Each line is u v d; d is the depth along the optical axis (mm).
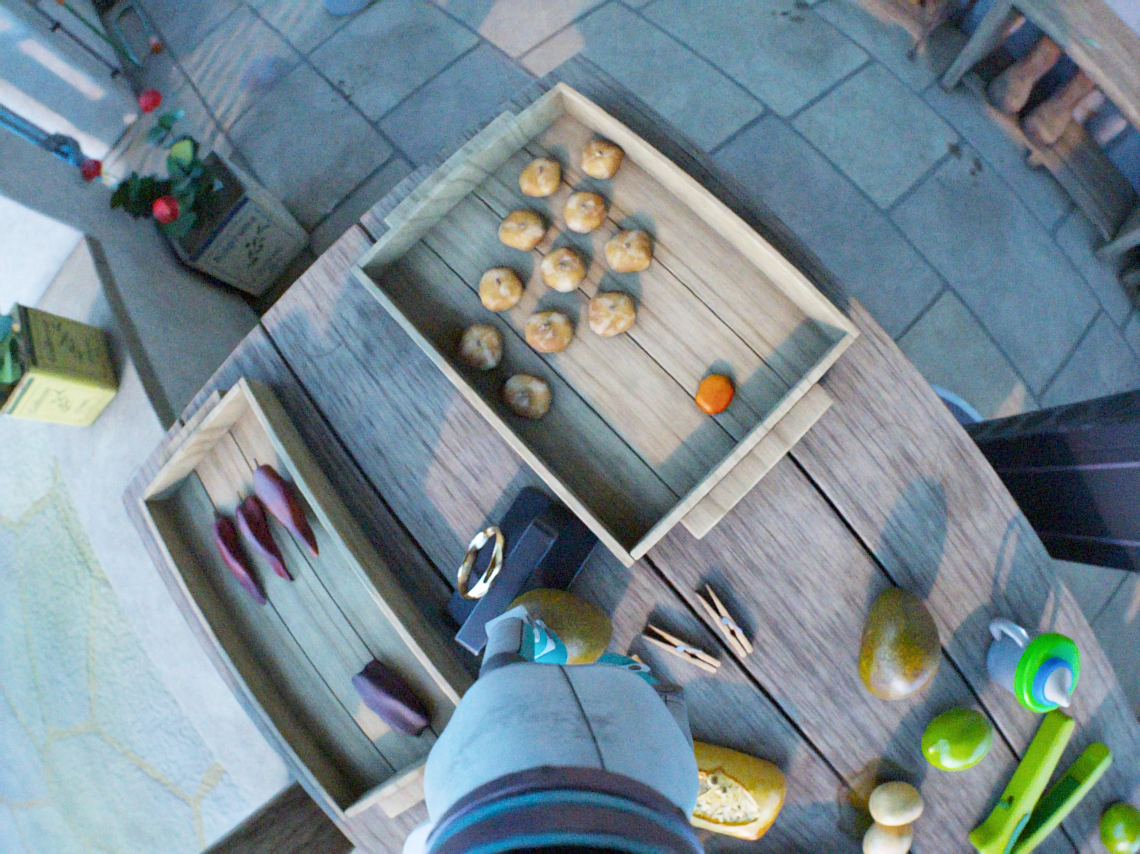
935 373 1175
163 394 754
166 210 850
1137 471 407
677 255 466
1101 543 499
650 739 116
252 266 1266
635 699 127
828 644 435
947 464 434
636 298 467
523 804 83
